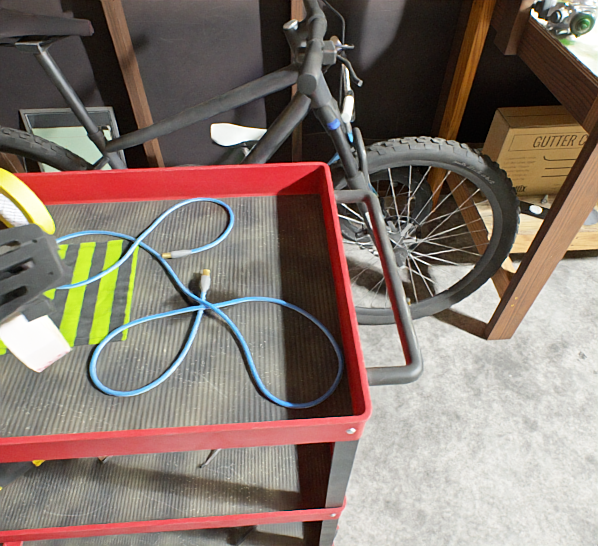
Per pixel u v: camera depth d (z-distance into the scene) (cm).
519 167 157.7
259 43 166.5
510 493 127.5
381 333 162.9
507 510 124.7
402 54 172.9
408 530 121.4
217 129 149.9
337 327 61.4
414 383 149.9
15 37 101.9
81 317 62.4
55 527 71.3
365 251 190.0
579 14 107.8
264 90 102.9
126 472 82.3
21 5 152.4
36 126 185.2
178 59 168.9
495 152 155.4
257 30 163.1
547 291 175.8
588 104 103.2
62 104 179.0
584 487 128.6
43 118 182.8
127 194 78.4
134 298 64.7
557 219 117.9
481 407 144.4
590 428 139.9
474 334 162.7
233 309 63.4
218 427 46.3
